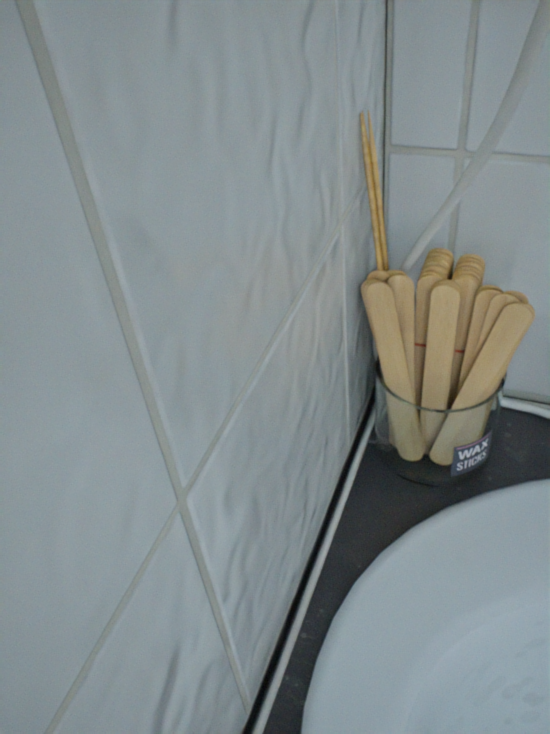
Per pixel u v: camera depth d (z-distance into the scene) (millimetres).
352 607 414
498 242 462
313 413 396
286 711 385
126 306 188
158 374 210
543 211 435
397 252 497
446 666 395
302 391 365
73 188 155
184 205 206
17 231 141
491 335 414
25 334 149
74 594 186
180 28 186
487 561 427
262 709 383
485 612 404
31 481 160
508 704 451
